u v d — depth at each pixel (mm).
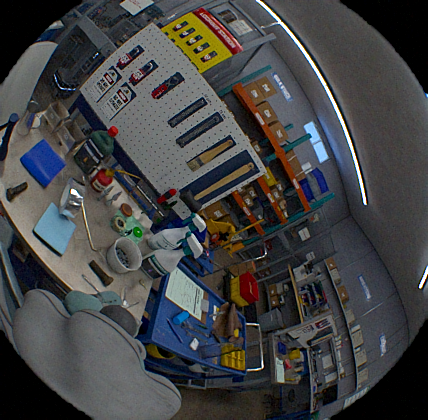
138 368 66
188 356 729
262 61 3243
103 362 54
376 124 1662
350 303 3158
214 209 3667
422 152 914
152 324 708
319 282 3938
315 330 1538
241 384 1288
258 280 4659
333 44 1333
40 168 498
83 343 56
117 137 748
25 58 447
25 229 392
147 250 868
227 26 1065
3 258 56
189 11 923
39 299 67
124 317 85
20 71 536
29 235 399
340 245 4479
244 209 3755
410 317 1483
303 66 2604
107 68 589
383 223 2707
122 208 826
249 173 804
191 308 993
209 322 1055
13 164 394
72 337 56
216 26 1003
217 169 804
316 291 3865
